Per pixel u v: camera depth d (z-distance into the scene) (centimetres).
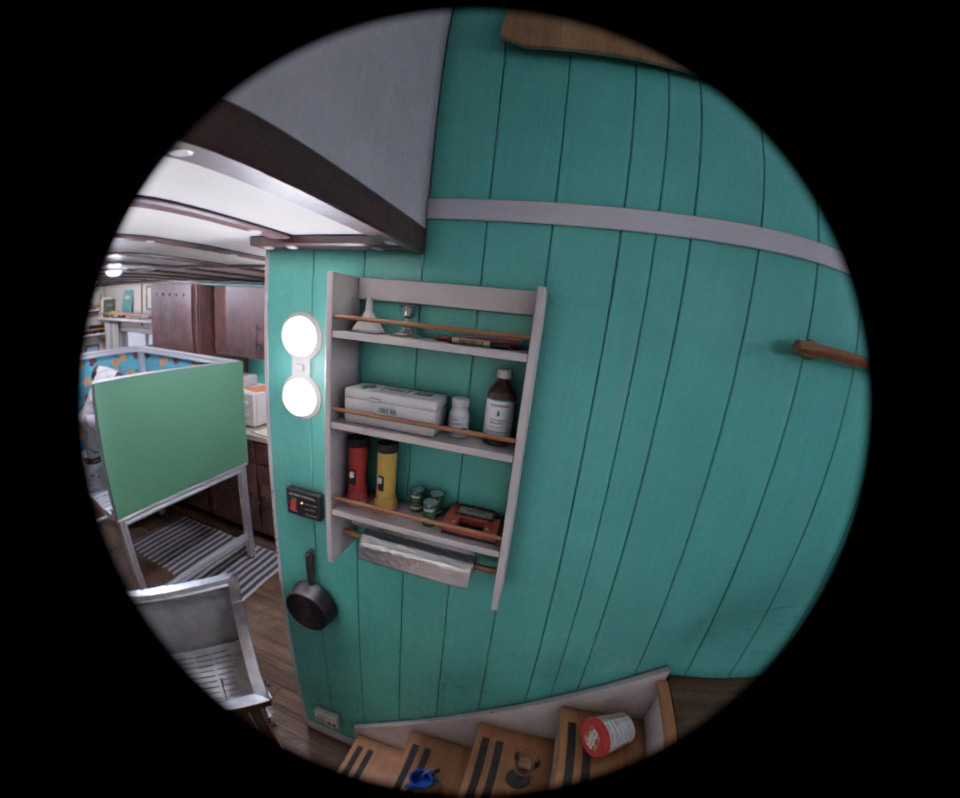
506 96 65.8
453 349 68.2
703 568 76.1
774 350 63.8
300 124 35.7
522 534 85.3
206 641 104.7
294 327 84.6
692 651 80.9
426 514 80.5
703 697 74.7
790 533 69.4
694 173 60.9
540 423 78.5
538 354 72.5
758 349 64.6
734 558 73.8
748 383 66.3
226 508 256.6
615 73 59.8
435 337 75.1
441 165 72.0
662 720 71.0
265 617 187.3
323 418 92.4
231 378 197.3
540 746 92.8
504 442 74.2
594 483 78.3
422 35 55.3
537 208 68.9
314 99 36.5
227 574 108.4
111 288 316.6
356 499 85.8
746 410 67.4
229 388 196.9
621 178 64.4
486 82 66.0
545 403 77.3
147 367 231.0
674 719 69.4
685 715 70.0
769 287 61.7
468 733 103.4
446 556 83.5
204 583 102.1
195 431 178.0
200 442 182.0
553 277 71.6
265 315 90.2
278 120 32.5
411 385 84.2
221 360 203.1
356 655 109.9
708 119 57.5
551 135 65.7
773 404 65.8
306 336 84.8
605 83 60.8
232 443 204.5
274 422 96.9
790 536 69.6
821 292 58.9
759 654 76.4
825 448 64.3
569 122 64.3
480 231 73.1
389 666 107.1
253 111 29.0
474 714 101.4
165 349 219.8
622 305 69.5
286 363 91.7
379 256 79.5
